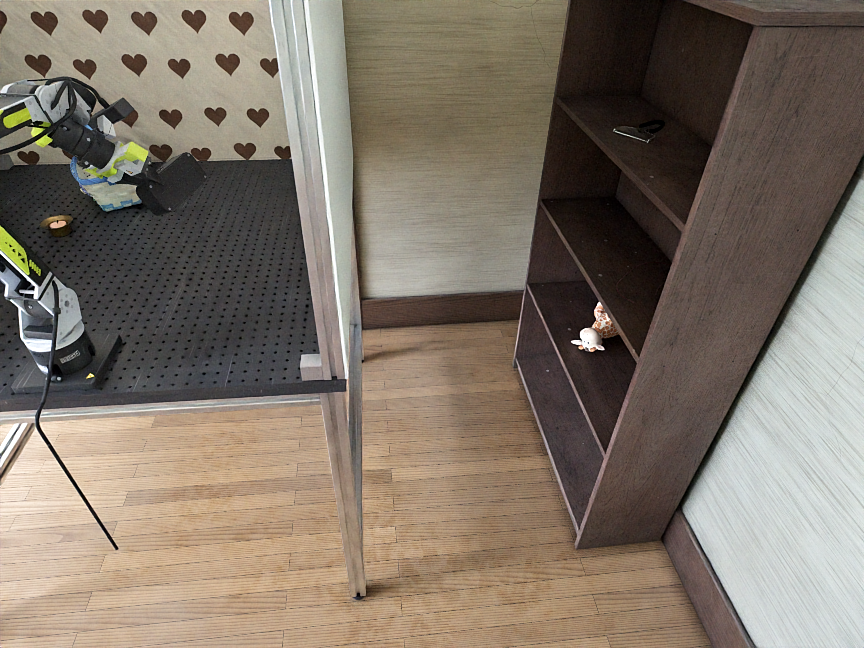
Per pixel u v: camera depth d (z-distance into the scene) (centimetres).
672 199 112.1
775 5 83.1
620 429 136.9
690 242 103.4
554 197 188.3
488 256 241.8
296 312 118.4
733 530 142.0
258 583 163.1
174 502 183.9
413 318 256.4
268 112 174.5
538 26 185.9
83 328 100.8
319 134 73.7
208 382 101.3
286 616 155.9
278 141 180.5
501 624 155.2
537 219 192.9
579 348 178.8
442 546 173.2
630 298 143.0
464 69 191.8
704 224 101.2
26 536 173.5
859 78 87.2
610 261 157.2
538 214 191.7
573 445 196.9
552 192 187.0
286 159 184.2
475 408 219.5
